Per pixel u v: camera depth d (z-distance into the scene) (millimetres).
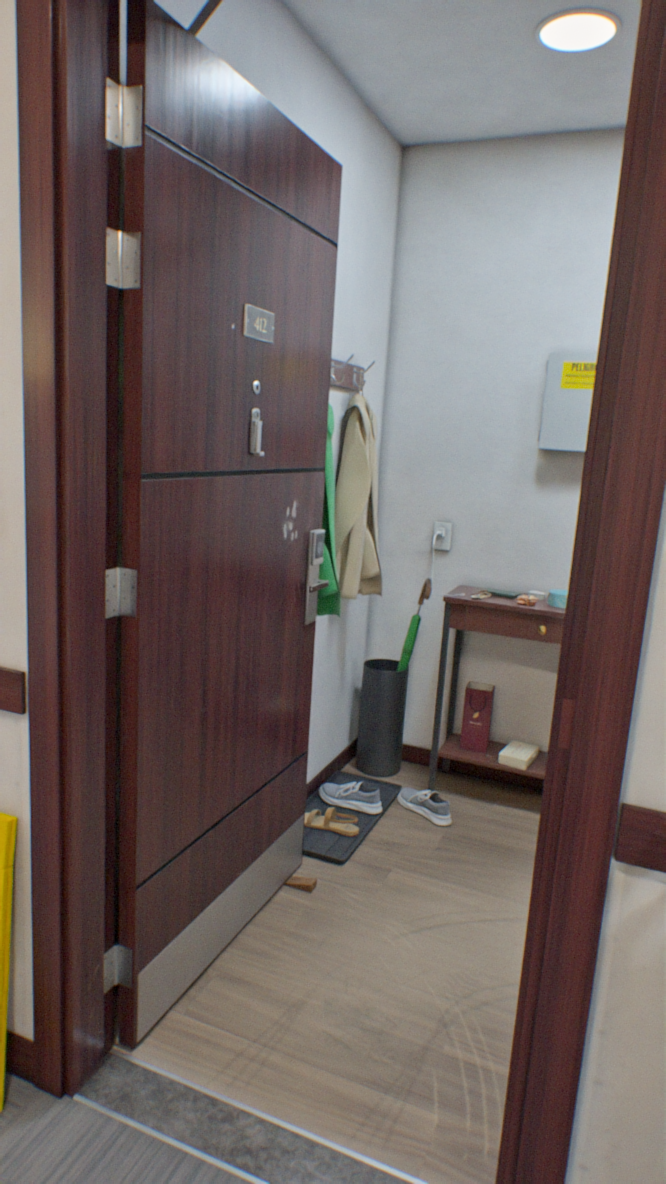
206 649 1886
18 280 1409
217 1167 1561
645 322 1011
